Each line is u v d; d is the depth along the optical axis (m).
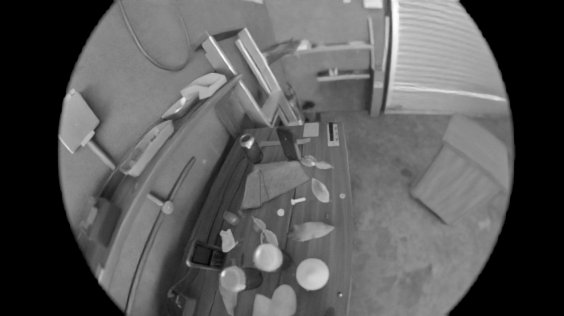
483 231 0.473
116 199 0.179
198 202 0.503
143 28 0.236
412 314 0.403
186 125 0.288
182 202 0.432
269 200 0.421
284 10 1.145
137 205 0.166
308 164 0.474
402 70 1.281
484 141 0.414
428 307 0.381
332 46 1.140
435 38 0.863
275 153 0.549
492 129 0.942
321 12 1.106
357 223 0.980
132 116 0.272
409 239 0.762
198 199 0.505
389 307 0.505
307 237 0.321
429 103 1.429
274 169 0.474
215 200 0.462
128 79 0.242
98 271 0.070
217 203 0.452
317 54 1.467
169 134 0.275
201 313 0.213
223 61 0.488
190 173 0.480
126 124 0.256
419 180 0.874
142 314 0.156
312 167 0.465
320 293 0.228
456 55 0.858
